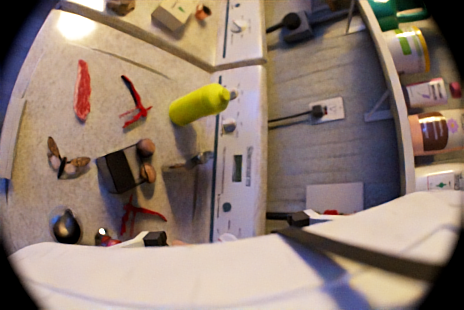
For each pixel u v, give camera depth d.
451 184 0.234
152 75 0.543
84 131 0.400
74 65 0.378
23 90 0.287
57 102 0.351
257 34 0.689
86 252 0.066
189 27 0.661
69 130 0.373
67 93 0.369
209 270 0.054
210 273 0.052
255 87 0.638
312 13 0.695
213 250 0.067
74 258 0.060
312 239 0.055
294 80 0.719
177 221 0.560
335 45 0.620
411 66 0.333
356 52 0.565
